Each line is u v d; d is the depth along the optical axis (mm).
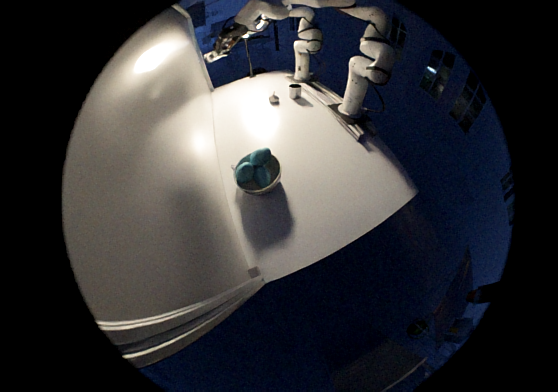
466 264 306
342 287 1001
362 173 503
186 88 308
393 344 360
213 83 2764
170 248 128
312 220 444
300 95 701
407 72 1100
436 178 1365
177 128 231
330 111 637
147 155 123
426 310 717
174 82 211
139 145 105
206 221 263
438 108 1010
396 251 1073
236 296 191
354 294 968
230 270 268
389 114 1905
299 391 459
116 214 59
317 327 871
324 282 1029
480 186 546
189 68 342
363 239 1150
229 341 800
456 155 1065
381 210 444
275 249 414
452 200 1212
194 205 236
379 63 252
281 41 3346
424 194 1279
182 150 243
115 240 50
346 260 1089
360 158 531
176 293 99
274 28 3097
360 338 624
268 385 523
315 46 482
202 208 267
